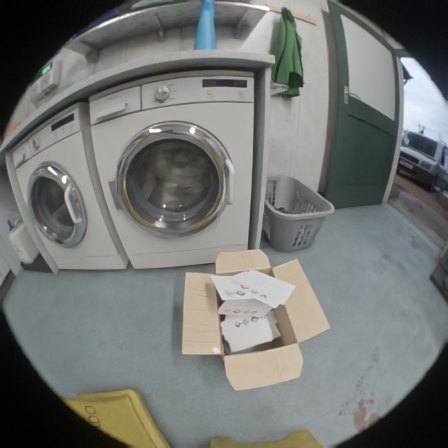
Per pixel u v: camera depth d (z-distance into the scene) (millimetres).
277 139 1123
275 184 1247
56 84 417
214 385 376
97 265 733
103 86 329
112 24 246
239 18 472
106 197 559
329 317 571
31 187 370
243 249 838
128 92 373
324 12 413
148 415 223
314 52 719
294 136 1125
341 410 215
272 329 431
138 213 591
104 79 278
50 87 390
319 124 1087
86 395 184
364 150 1116
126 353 426
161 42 574
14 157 262
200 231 690
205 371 420
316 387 331
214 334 341
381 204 1532
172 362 436
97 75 254
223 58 331
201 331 344
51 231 532
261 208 681
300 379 372
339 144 1042
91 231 620
